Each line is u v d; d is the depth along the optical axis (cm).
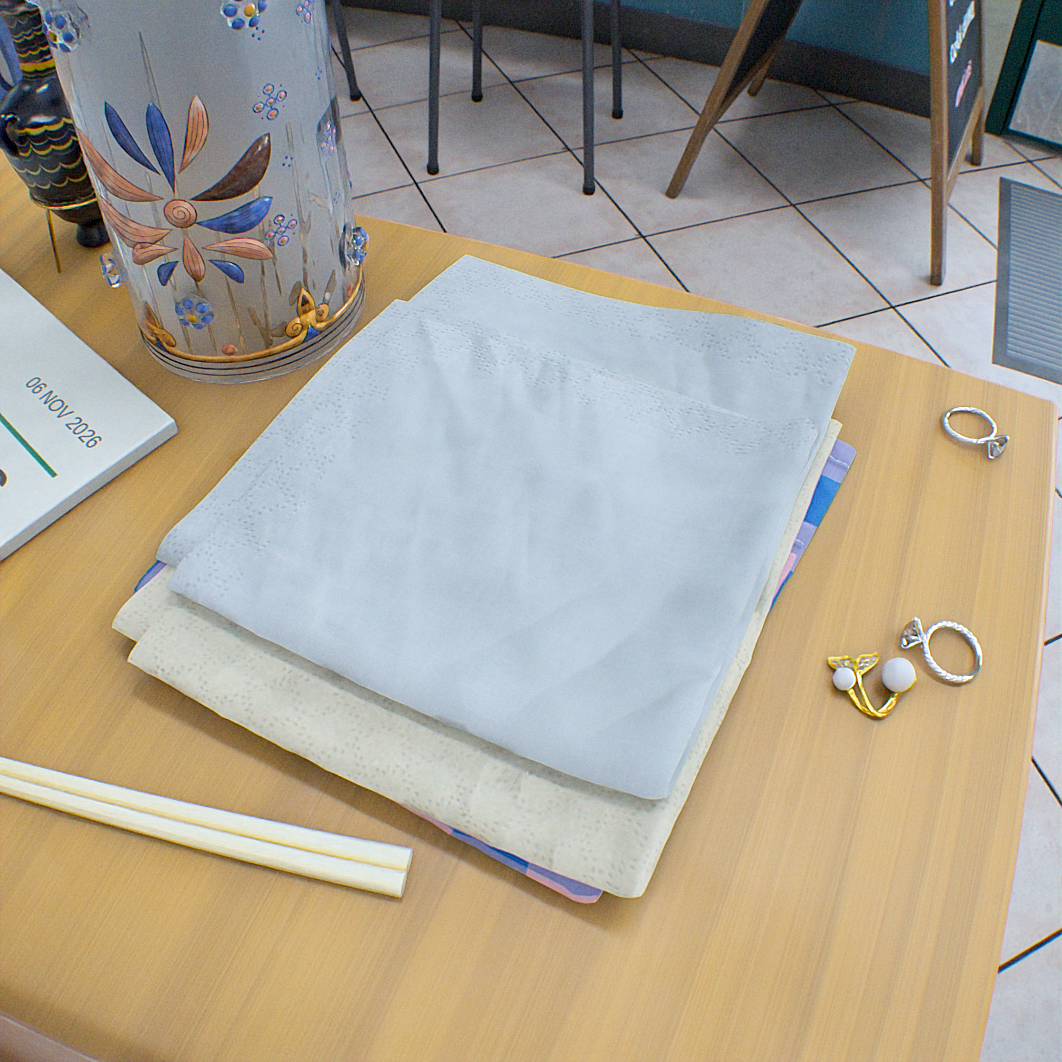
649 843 23.9
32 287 40.4
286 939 24.0
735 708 27.9
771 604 29.7
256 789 26.5
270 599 28.4
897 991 22.8
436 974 23.5
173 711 28.0
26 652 29.1
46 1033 20.4
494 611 28.5
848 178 175.9
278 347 35.3
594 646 27.7
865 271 158.2
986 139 187.7
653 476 31.5
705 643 26.7
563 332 36.8
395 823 25.9
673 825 24.8
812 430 31.5
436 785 25.3
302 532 30.2
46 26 24.9
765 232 164.4
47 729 27.5
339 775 25.8
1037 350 146.0
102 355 37.4
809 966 23.4
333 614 28.2
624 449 32.2
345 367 35.0
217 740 27.4
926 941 23.6
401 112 190.4
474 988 23.2
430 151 171.7
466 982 23.3
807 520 31.8
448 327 36.4
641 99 193.2
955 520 32.0
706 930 24.0
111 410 34.5
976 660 28.5
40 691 28.3
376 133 185.4
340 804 26.3
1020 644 29.0
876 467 33.5
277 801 26.3
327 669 27.8
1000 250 162.8
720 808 26.1
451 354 35.2
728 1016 22.7
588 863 23.7
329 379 34.6
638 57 205.4
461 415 33.2
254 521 30.5
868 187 174.2
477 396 33.7
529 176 174.8
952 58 138.1
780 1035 22.3
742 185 173.4
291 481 31.5
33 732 27.5
